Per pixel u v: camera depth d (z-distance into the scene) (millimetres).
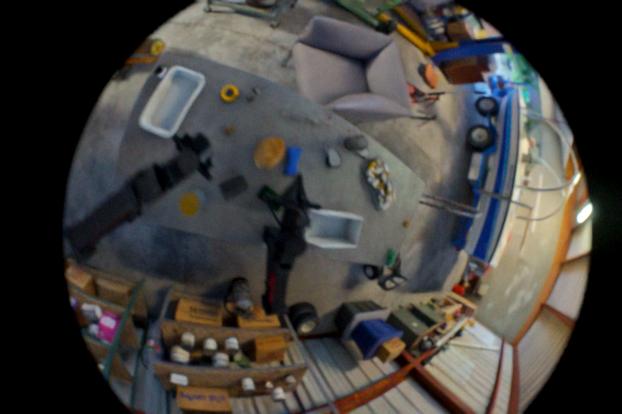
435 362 2414
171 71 280
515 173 1914
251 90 466
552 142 2297
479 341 3381
